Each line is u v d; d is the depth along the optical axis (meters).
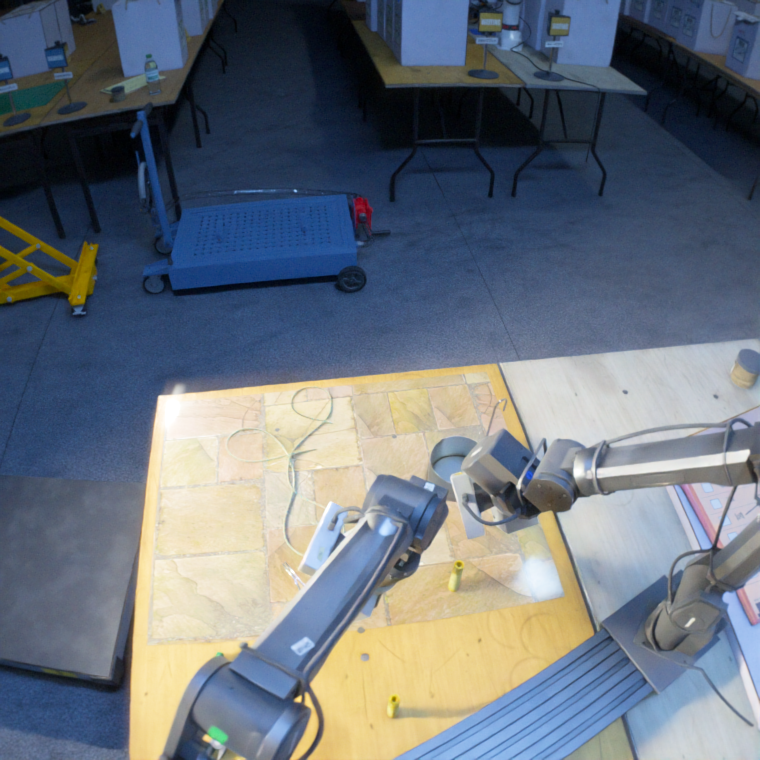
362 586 0.500
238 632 0.828
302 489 1.011
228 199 3.257
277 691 0.396
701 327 2.491
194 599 0.863
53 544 1.521
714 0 3.352
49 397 2.190
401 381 1.190
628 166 3.655
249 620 0.842
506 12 3.053
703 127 4.358
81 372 2.288
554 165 3.599
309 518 0.971
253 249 2.563
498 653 0.806
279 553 0.924
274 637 0.438
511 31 3.114
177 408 1.139
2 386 2.231
